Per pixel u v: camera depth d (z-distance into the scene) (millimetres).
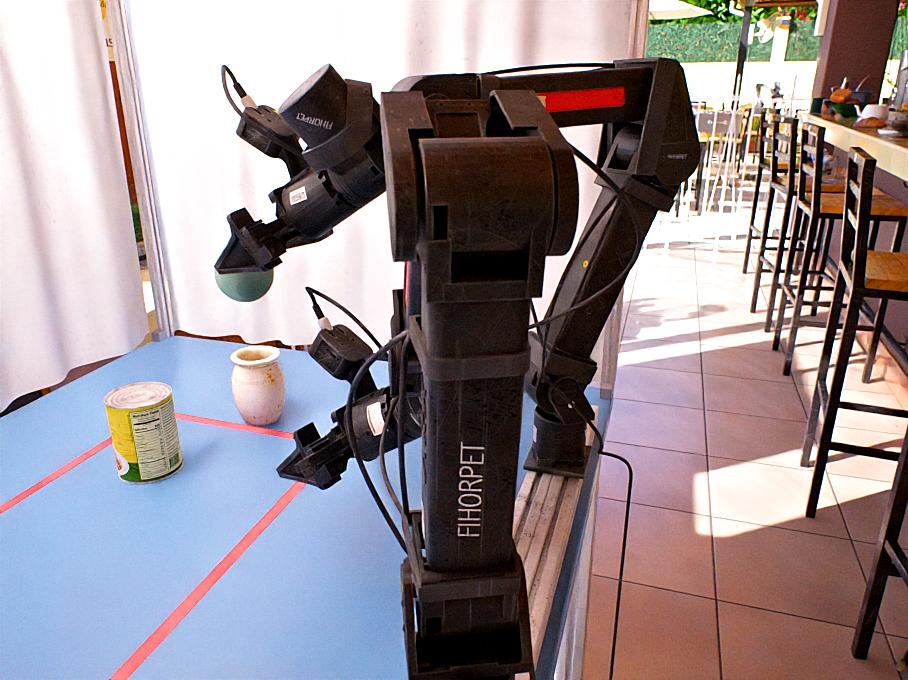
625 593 1927
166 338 1307
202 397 1067
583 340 751
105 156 1163
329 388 1094
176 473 864
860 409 2394
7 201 1008
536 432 804
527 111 362
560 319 749
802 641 1763
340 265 1179
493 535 415
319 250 1187
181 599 656
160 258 1265
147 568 698
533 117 355
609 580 1977
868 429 2797
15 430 973
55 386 1505
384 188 632
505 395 368
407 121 346
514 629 466
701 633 1789
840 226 4392
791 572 2004
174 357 1219
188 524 766
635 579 1980
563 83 647
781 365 3408
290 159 651
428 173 310
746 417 2900
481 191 311
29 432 967
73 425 985
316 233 667
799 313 3179
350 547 726
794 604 1884
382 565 699
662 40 12436
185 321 1331
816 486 2205
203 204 1229
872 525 2209
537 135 377
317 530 754
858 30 4556
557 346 745
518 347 355
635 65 698
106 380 1129
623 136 732
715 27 12115
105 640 610
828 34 4698
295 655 592
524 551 671
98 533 752
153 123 1205
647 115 668
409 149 319
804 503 2322
